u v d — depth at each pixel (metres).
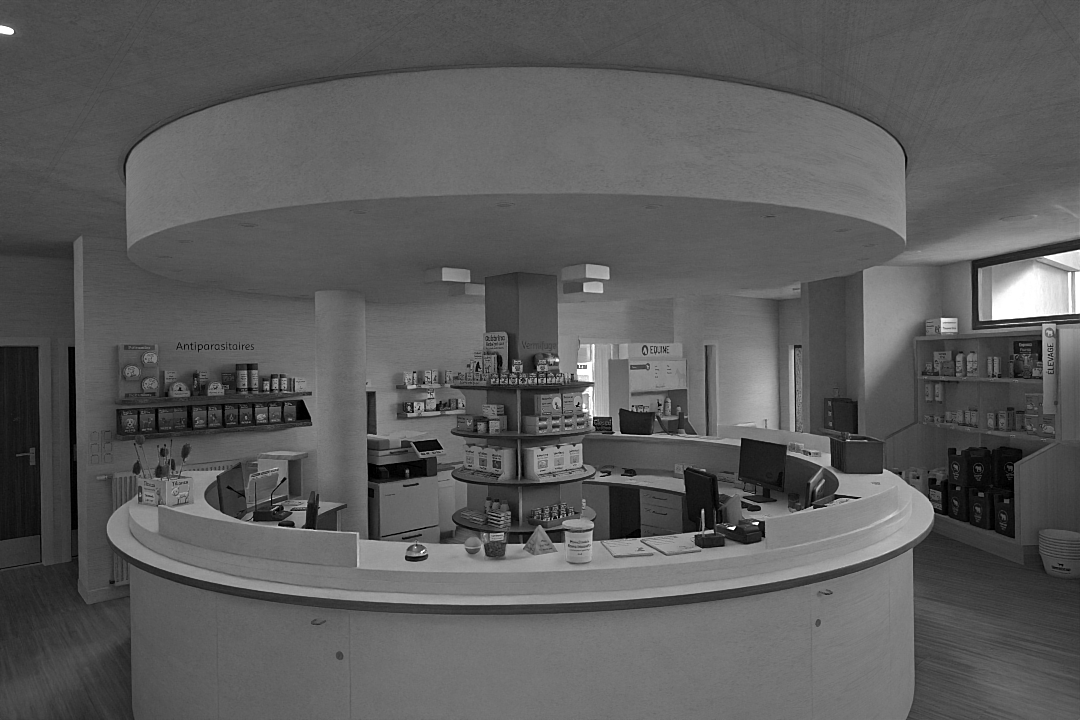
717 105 2.503
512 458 4.372
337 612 2.455
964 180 4.016
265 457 5.550
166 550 2.905
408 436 5.991
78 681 3.966
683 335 8.981
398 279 4.796
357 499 5.518
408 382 7.005
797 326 12.074
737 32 2.141
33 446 6.333
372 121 2.423
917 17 2.063
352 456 5.490
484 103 2.374
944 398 7.824
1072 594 5.143
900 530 3.146
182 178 2.806
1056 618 4.685
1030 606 4.913
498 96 2.373
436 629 2.382
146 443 5.527
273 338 6.222
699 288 5.738
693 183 2.472
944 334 7.511
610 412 8.241
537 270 4.426
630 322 9.574
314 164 2.483
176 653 2.856
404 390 7.133
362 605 2.320
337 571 2.454
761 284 5.494
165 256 3.620
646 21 2.063
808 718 2.657
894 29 2.137
